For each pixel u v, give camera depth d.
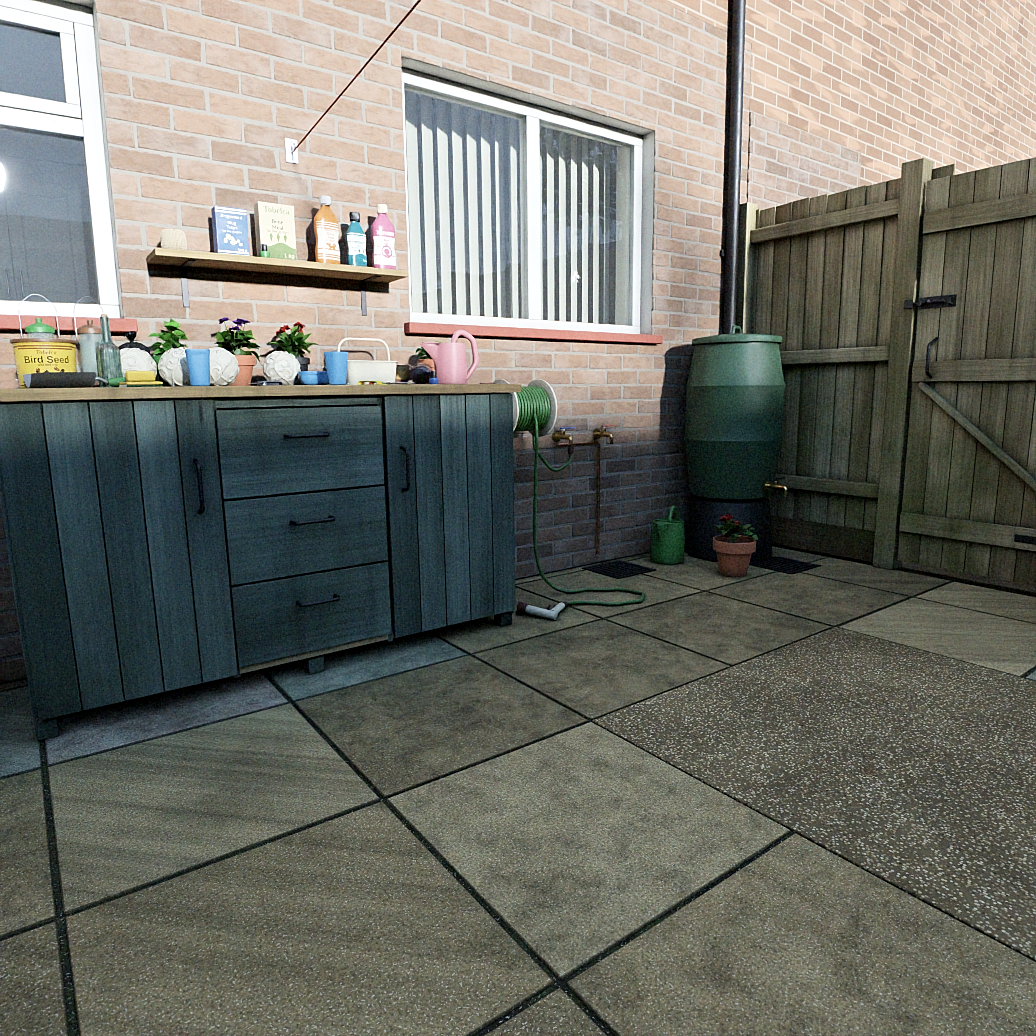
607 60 3.196
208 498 1.921
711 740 1.753
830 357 3.517
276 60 2.367
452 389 2.303
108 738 1.795
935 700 1.951
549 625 2.639
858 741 1.733
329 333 2.611
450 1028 0.959
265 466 2.001
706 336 3.489
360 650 2.405
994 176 2.823
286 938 1.124
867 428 3.452
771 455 3.476
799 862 1.290
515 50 2.906
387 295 2.725
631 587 3.134
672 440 3.811
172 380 1.821
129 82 2.126
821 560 3.573
